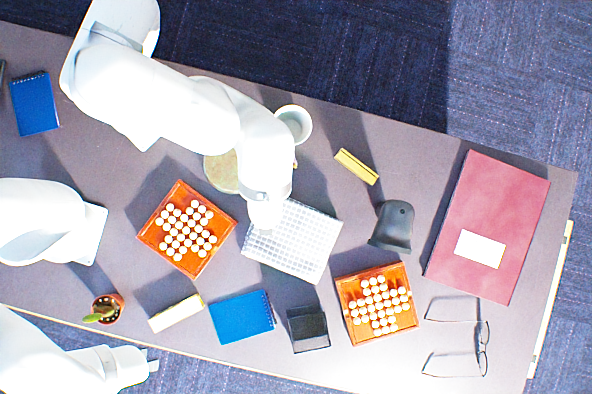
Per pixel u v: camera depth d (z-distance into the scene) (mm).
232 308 1048
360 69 1984
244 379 1951
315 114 1068
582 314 2056
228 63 1946
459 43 2015
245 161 646
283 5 1962
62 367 571
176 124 560
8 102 1019
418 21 2002
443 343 1088
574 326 2053
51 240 773
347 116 1073
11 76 1020
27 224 604
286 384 1963
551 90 2045
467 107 2017
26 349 545
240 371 1950
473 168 1074
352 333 1045
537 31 2040
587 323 2058
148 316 1042
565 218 1110
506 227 1079
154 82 531
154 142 1043
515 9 2033
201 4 1938
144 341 1041
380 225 917
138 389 1920
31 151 1023
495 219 1077
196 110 564
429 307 1086
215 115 578
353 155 1073
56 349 578
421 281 1085
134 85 517
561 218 1109
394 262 1067
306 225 997
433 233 1086
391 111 1993
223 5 1945
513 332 1101
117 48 515
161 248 1004
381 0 1991
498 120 2027
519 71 2034
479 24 2021
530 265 1103
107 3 570
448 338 1089
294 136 1058
